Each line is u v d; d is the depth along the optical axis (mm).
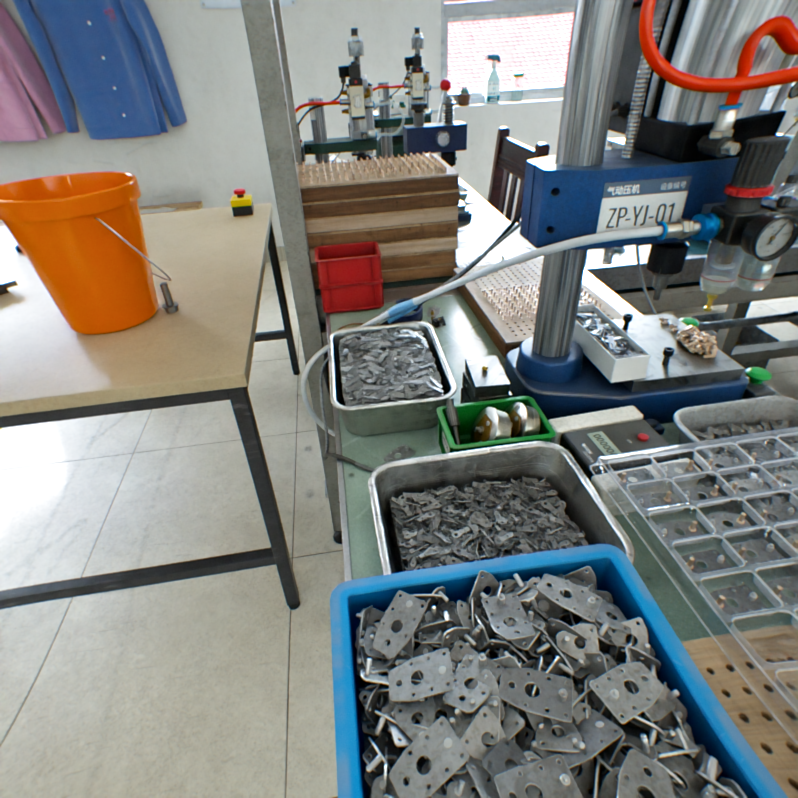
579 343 749
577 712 306
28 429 2094
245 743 1108
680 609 488
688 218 593
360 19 2889
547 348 705
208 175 3229
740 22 506
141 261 1080
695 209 588
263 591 1412
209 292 1256
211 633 1320
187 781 1058
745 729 351
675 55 555
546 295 668
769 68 527
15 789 1088
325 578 1434
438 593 383
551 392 695
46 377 959
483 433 646
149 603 1402
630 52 628
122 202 983
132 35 2692
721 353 720
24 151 3036
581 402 692
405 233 1128
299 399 2169
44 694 1221
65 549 1572
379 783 292
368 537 576
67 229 945
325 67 2993
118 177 1098
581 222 583
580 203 572
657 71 473
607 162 578
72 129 2872
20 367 995
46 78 2839
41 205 905
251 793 1034
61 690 1225
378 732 306
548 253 597
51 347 1058
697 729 313
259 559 1233
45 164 3081
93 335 1093
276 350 2535
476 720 296
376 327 862
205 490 1748
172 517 1655
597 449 608
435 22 2943
